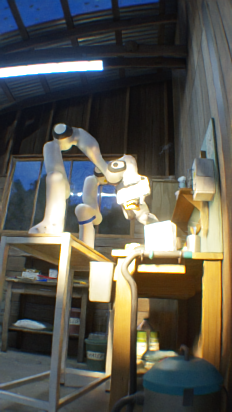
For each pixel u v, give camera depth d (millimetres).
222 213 1483
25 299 3757
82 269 2227
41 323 3346
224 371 1215
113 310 2064
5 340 3140
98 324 3586
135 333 1279
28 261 3921
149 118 4627
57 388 1170
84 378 2281
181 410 896
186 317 2398
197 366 989
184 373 960
